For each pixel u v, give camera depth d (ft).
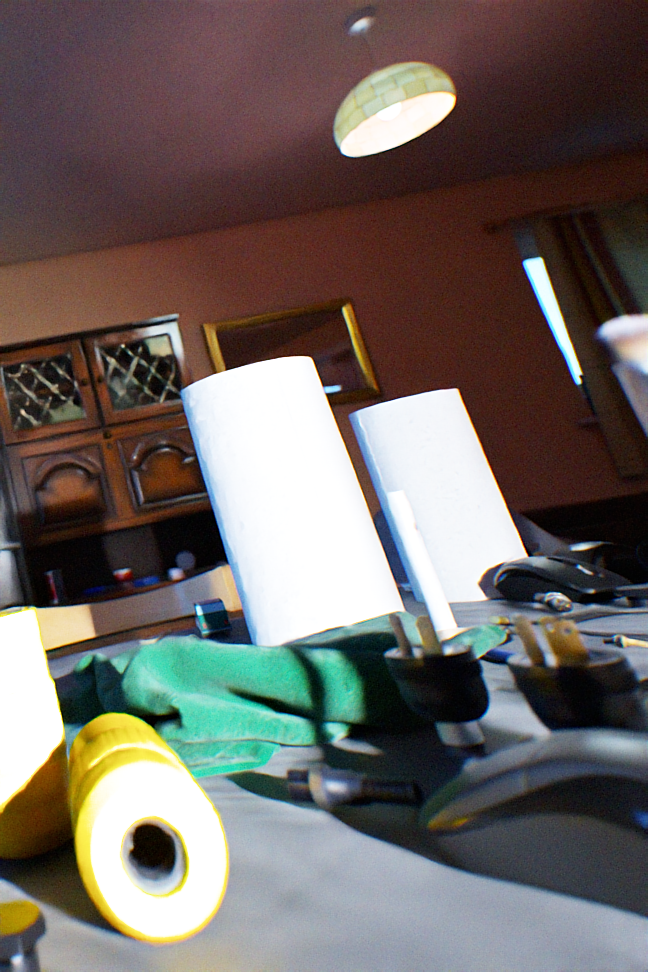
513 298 12.404
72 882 1.087
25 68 7.373
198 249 12.265
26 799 1.205
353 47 8.321
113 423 10.188
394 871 0.959
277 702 1.548
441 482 2.877
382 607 2.379
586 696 1.083
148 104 8.428
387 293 12.287
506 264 12.555
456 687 1.259
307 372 2.584
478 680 1.271
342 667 1.425
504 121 10.957
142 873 0.910
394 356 12.008
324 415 2.556
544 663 1.133
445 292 12.357
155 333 10.577
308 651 1.470
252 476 2.496
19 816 1.198
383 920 0.863
